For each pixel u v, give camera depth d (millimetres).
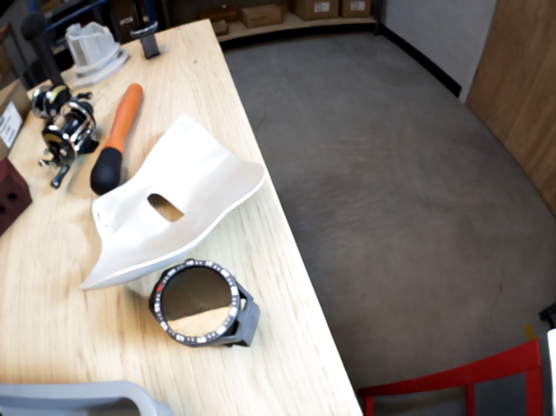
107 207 232
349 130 1549
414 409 820
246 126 297
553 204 1199
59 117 312
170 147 265
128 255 200
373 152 1457
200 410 159
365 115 1619
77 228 237
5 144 304
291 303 200
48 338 178
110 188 240
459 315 995
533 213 1230
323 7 2010
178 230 213
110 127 315
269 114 1637
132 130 307
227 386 169
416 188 1330
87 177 272
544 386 143
